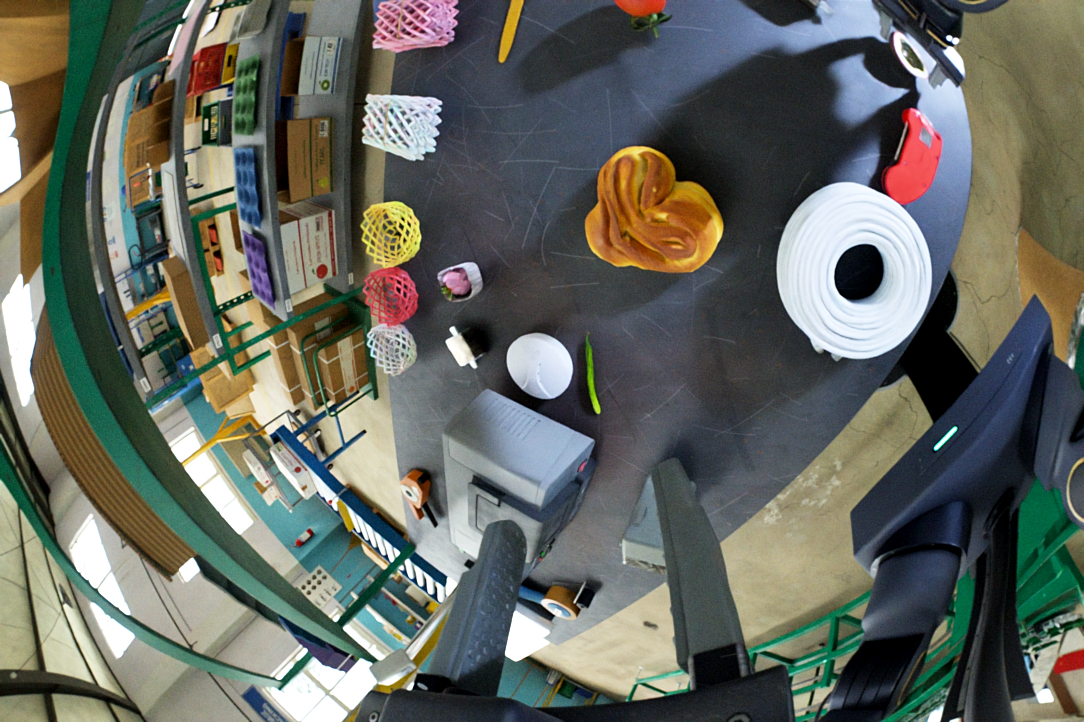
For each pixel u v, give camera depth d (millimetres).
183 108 651
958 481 179
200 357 3765
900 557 221
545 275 486
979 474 155
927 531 198
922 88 110
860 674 164
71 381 90
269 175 1180
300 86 1112
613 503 646
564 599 890
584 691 4658
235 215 2306
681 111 301
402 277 593
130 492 171
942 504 198
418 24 318
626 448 565
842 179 248
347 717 926
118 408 152
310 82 1142
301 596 736
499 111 394
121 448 142
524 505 524
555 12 292
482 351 612
